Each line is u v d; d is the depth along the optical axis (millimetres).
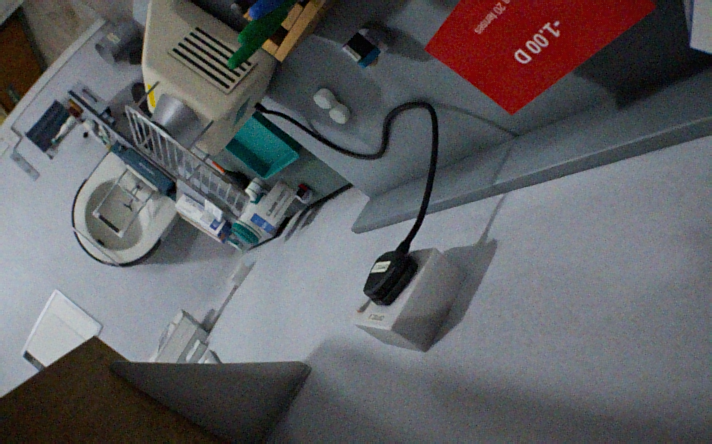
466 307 362
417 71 444
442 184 539
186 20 483
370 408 377
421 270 375
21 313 2119
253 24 288
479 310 344
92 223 2163
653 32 246
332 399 446
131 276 2509
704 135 223
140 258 2174
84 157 2441
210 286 2729
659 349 180
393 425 332
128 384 440
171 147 561
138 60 491
